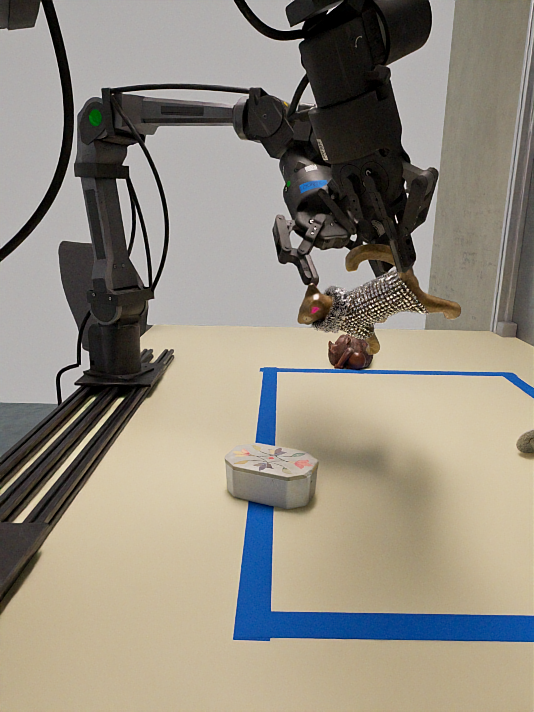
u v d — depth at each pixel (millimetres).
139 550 498
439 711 341
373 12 444
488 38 2009
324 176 685
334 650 387
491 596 445
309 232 659
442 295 2505
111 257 883
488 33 2010
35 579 456
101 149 839
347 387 980
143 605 428
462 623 415
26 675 362
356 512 568
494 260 1908
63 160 395
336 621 415
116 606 427
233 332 1416
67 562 479
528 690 357
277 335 1390
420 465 678
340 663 376
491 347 1301
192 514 559
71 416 806
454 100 2391
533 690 357
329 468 665
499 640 399
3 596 431
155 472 647
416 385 998
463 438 763
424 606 433
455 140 2365
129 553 493
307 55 448
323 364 1128
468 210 2183
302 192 680
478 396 943
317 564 482
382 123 459
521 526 547
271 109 714
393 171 479
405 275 574
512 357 1211
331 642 395
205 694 350
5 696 346
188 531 529
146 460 678
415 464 680
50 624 407
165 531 528
